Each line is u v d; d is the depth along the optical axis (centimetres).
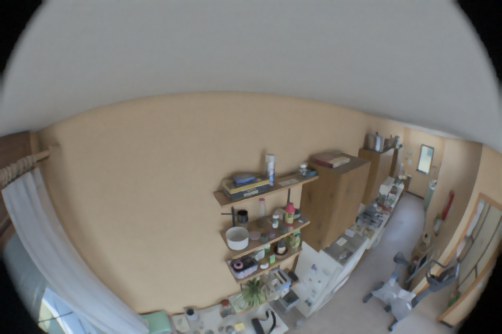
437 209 163.9
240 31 18.5
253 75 47.8
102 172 55.6
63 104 21.5
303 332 123.0
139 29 11.8
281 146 105.5
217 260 107.0
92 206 54.6
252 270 95.8
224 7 11.9
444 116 33.8
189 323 97.1
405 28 6.7
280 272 140.5
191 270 97.9
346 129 143.8
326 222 107.4
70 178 44.2
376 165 151.3
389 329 67.5
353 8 8.5
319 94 81.5
